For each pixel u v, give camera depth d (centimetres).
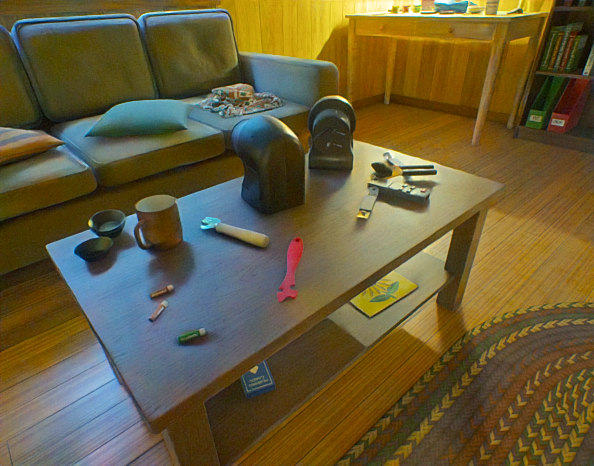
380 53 327.4
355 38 286.8
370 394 97.2
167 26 179.9
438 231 82.4
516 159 226.0
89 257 73.6
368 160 117.5
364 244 78.4
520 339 109.7
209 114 169.8
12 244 120.0
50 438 89.8
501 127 278.4
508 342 108.9
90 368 106.6
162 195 79.7
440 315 119.6
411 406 93.0
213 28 194.0
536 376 99.1
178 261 75.4
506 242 152.7
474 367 102.1
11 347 114.1
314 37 274.2
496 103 284.6
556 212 171.7
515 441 85.1
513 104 267.4
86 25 159.3
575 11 228.7
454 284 116.0
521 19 211.6
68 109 162.9
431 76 314.5
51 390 100.9
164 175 146.4
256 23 240.0
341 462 82.5
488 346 107.8
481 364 102.8
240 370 54.7
